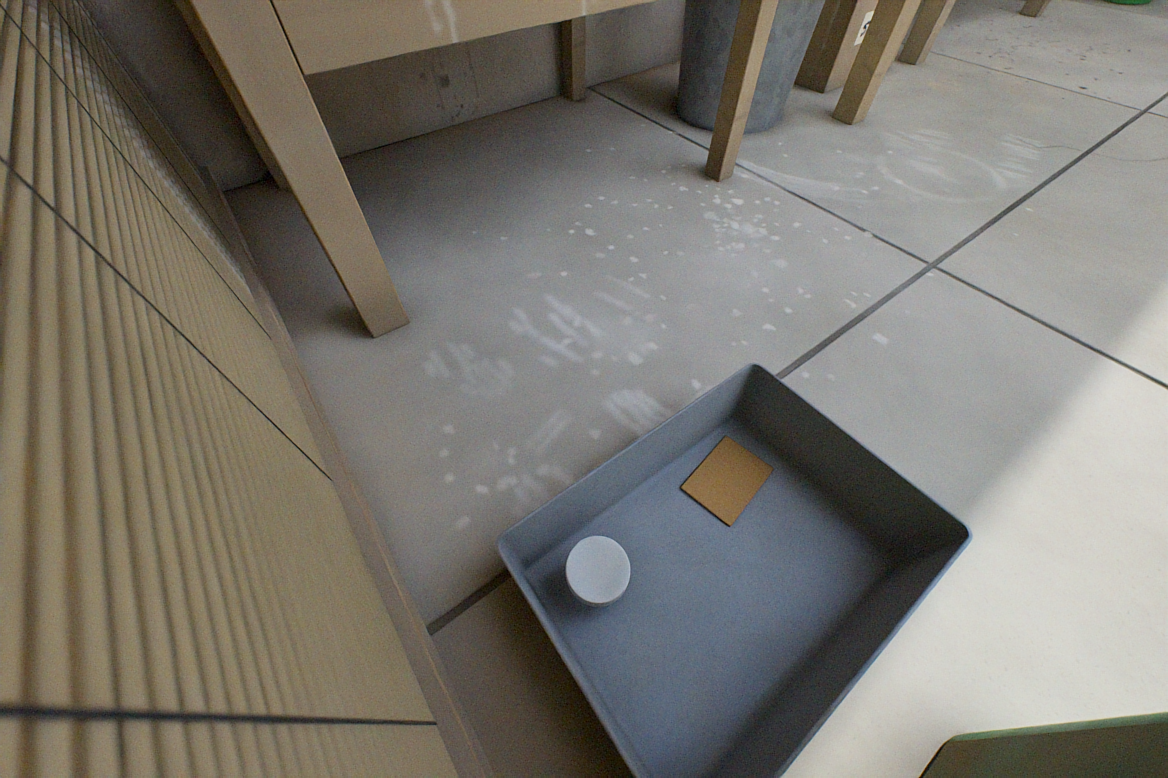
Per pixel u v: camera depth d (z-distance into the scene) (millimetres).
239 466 251
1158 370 652
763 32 778
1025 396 624
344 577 307
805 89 1299
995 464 559
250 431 292
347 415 603
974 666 428
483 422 597
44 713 88
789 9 917
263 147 892
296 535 270
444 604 461
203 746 121
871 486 473
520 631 446
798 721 343
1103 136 1115
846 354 671
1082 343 691
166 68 794
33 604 102
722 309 731
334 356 668
